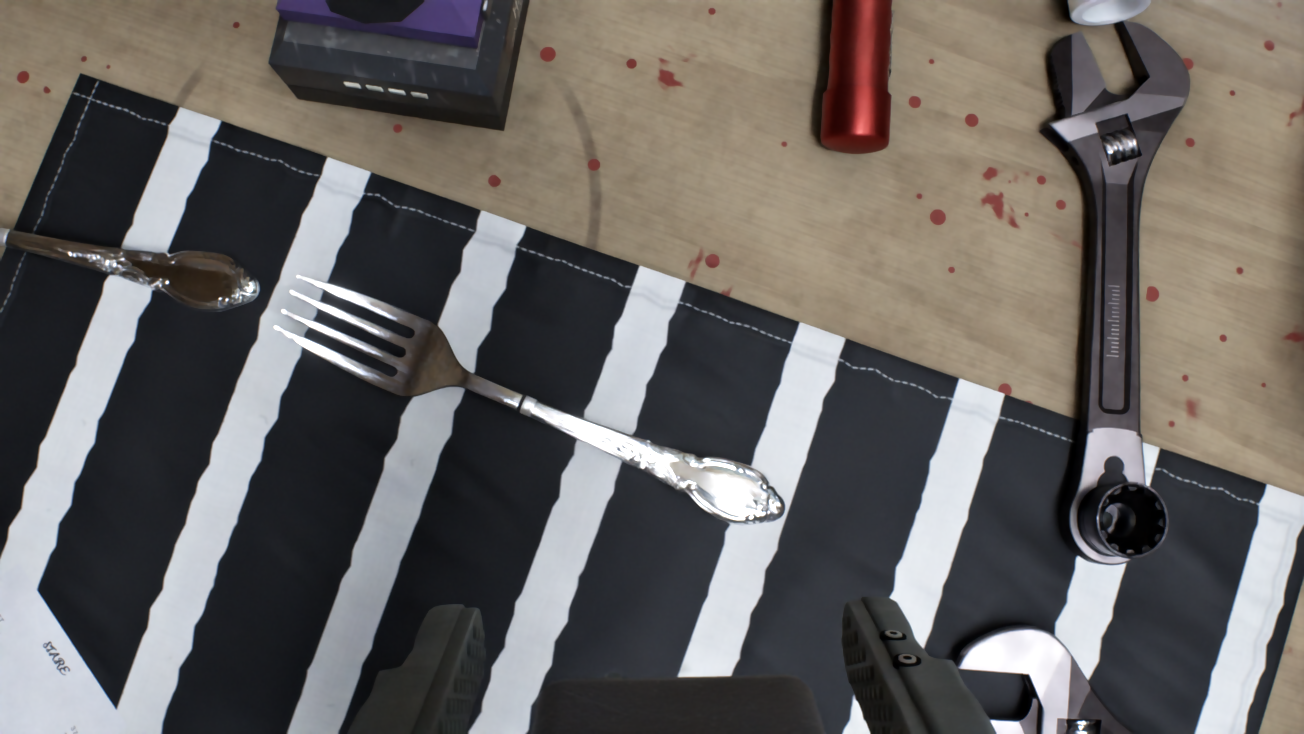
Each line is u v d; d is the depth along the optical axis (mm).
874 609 235
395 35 377
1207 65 433
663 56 432
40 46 432
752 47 433
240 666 402
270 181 424
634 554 408
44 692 400
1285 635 406
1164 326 421
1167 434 416
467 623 234
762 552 408
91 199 423
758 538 409
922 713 190
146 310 418
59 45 432
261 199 423
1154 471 413
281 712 400
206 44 432
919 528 410
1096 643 405
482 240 422
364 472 411
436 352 411
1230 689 403
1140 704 403
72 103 428
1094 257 414
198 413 413
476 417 414
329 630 404
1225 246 425
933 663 208
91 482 410
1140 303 422
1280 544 410
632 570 407
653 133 428
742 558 408
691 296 419
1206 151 429
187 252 415
